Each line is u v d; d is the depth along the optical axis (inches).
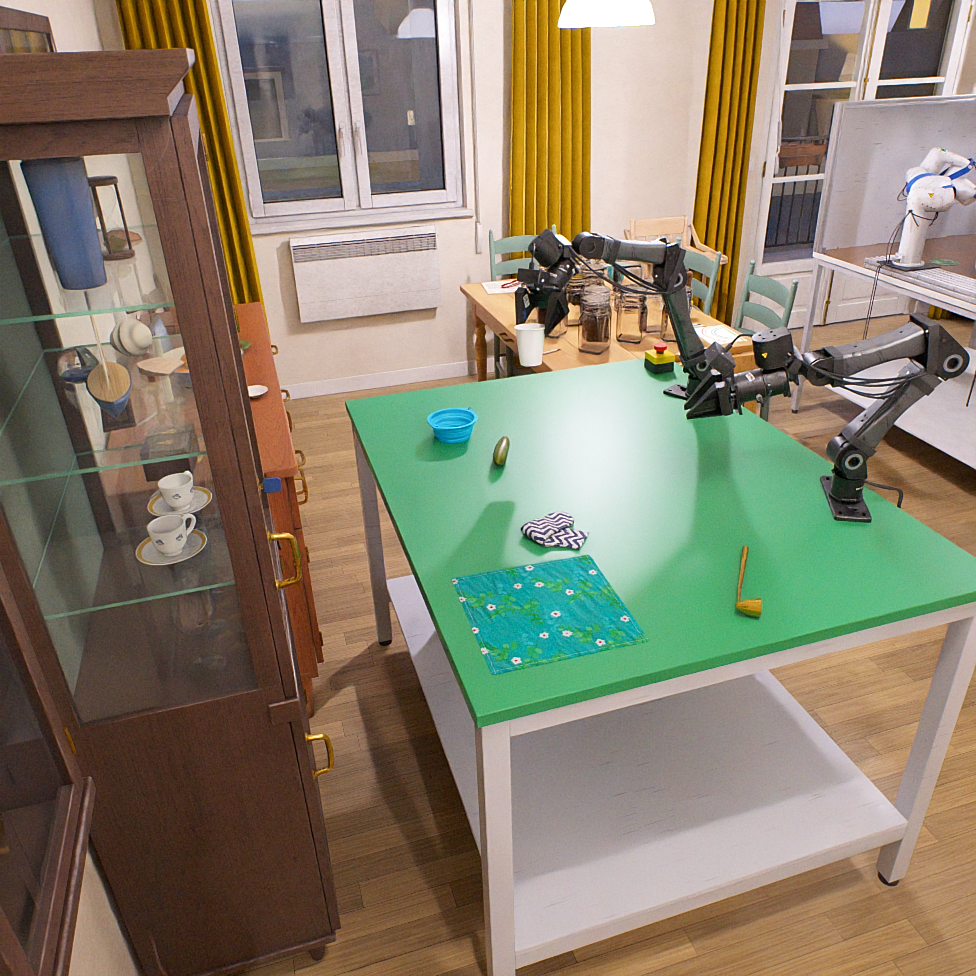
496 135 174.03
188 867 60.76
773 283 135.34
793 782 75.78
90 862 57.74
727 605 58.18
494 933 60.57
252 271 164.85
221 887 62.72
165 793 56.96
